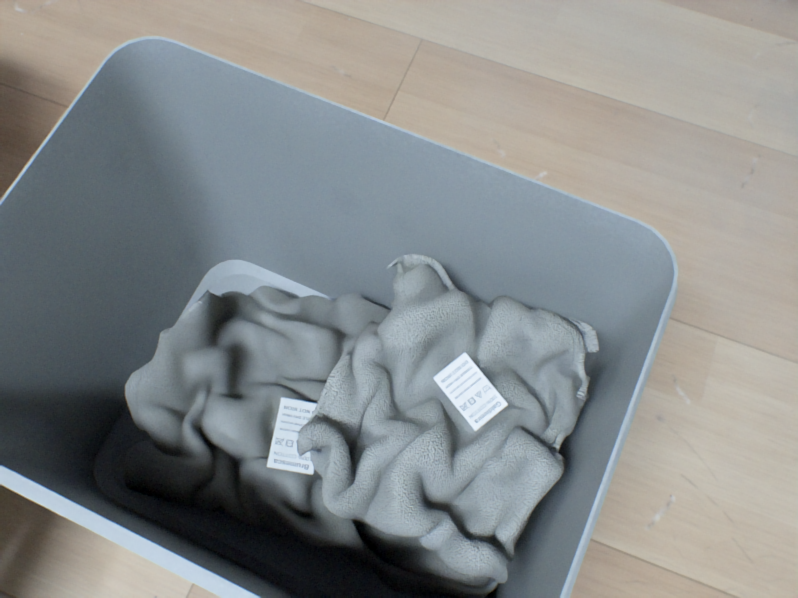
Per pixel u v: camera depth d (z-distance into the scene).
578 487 0.434
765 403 0.670
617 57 0.806
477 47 0.812
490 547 0.447
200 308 0.570
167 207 0.609
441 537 0.459
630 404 0.401
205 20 0.826
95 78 0.479
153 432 0.572
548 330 0.468
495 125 0.776
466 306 0.475
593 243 0.472
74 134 0.481
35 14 0.830
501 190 0.468
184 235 0.649
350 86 0.794
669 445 0.657
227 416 0.568
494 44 0.813
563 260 0.500
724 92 0.789
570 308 0.543
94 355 0.591
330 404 0.479
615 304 0.505
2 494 0.645
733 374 0.680
